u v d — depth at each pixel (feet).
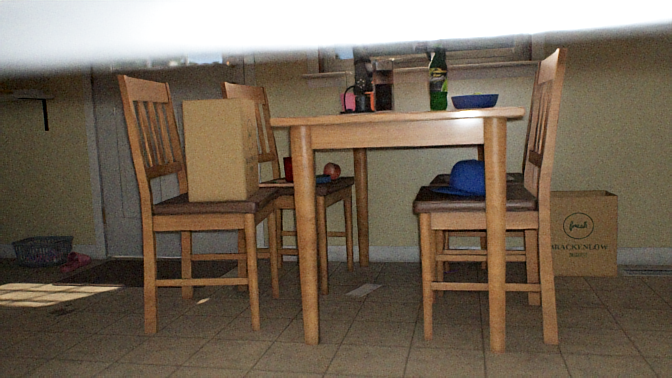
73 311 7.861
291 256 10.253
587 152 9.060
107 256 11.069
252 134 7.476
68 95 10.851
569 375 5.333
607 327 6.481
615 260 8.429
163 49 1.100
